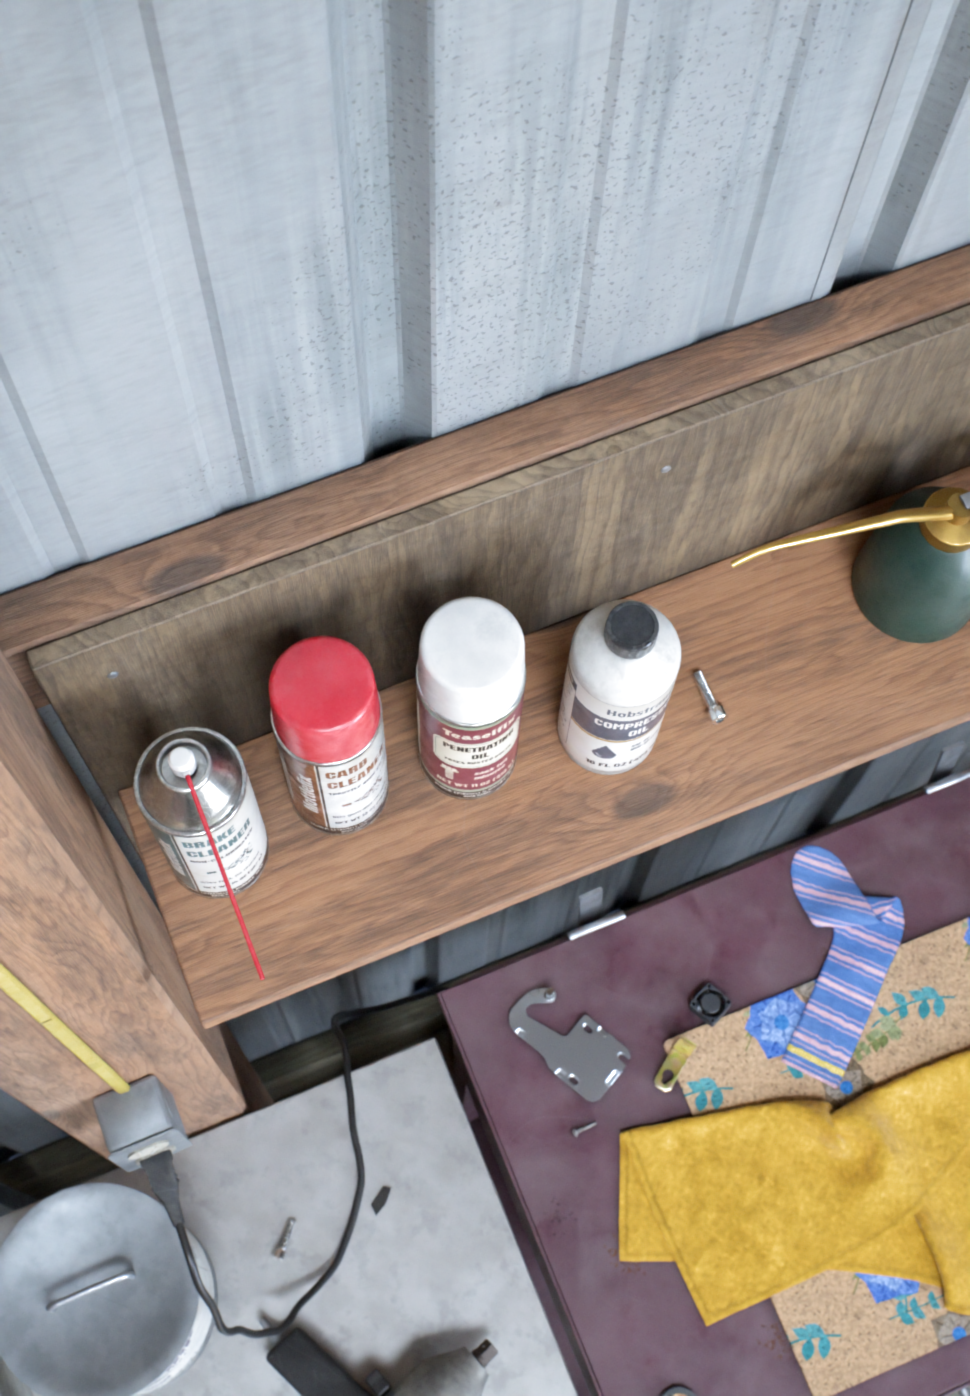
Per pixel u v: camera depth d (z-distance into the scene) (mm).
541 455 1073
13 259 780
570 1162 1745
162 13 686
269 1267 1743
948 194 1063
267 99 753
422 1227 1758
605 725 1154
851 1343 1687
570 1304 1701
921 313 1109
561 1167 1744
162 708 1144
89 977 1149
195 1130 1785
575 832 1232
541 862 1224
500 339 1007
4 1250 1561
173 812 1063
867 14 868
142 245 807
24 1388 1898
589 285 994
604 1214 1729
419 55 774
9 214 754
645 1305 1701
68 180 749
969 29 933
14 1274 1558
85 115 719
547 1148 1750
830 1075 1770
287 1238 1744
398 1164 1778
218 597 1039
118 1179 1770
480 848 1227
